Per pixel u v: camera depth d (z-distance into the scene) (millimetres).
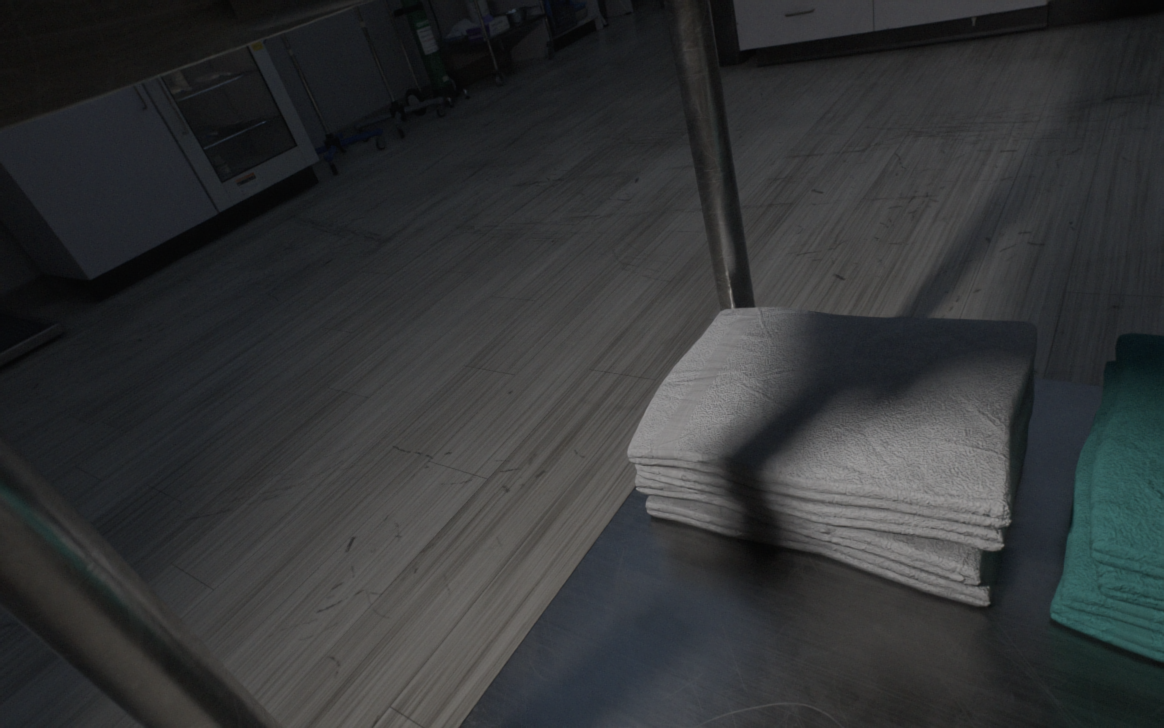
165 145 2719
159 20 255
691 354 695
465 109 3836
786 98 2495
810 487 524
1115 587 424
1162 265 1191
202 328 2163
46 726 1015
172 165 2748
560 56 4411
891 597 539
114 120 2575
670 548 637
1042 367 1069
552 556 1023
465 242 2163
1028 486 588
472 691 875
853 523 525
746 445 567
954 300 1266
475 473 1227
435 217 2440
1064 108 1807
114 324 2420
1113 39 2109
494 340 1602
